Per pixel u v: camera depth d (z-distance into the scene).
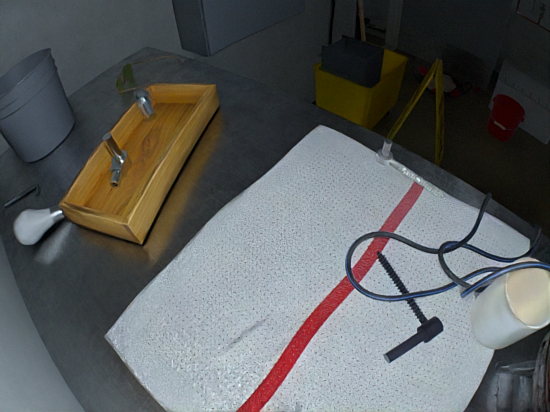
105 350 0.323
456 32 2.028
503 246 0.383
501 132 1.781
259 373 0.312
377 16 2.720
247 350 0.327
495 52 1.887
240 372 0.312
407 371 0.302
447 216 0.418
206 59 1.095
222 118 0.561
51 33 0.569
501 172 1.661
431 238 0.399
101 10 0.655
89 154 0.531
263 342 0.332
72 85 0.721
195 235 0.415
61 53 0.633
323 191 0.451
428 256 0.384
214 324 0.345
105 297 0.365
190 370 0.313
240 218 0.429
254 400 0.294
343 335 0.333
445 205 0.428
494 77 2.310
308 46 1.546
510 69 2.035
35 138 0.499
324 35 1.599
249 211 0.435
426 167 0.477
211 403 0.291
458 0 1.807
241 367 0.316
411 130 1.874
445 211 0.423
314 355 0.322
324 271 0.381
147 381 0.301
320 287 0.369
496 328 0.264
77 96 0.679
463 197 0.440
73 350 0.318
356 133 0.524
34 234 0.392
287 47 1.423
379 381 0.299
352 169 0.473
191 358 0.321
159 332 0.338
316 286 0.370
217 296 0.366
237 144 0.518
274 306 0.357
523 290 0.296
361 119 1.604
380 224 0.416
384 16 2.670
